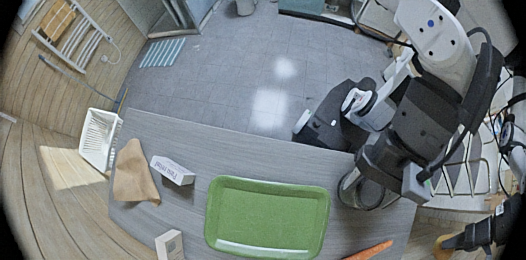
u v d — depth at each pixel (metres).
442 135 0.087
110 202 0.293
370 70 1.327
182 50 1.467
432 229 0.453
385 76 1.258
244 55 1.396
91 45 0.752
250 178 0.311
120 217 0.282
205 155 0.326
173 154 0.329
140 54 1.526
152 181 0.302
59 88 0.536
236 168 0.317
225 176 0.300
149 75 1.409
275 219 0.284
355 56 1.374
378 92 0.551
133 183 0.299
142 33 1.454
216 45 1.451
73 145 0.623
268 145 0.327
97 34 0.770
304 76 1.313
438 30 0.058
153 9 1.433
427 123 0.099
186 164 0.322
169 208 0.295
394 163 0.150
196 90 1.317
